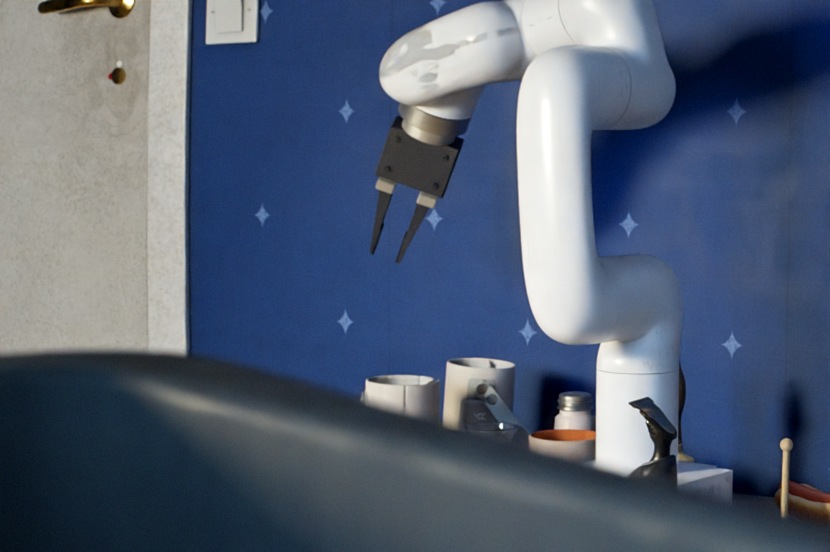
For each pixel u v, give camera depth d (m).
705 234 2.170
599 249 2.221
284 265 2.387
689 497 0.228
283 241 2.382
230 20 2.347
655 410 1.699
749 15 2.110
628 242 2.206
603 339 1.768
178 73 2.391
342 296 2.361
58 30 2.477
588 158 1.708
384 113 2.299
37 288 2.555
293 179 2.362
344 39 2.305
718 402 2.197
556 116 1.696
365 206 2.329
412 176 1.986
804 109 2.104
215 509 0.310
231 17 2.346
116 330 2.509
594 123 1.724
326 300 2.371
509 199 2.254
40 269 2.548
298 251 2.375
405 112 1.941
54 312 2.548
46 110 2.504
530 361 2.277
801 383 2.156
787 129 2.115
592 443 2.001
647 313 1.791
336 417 0.283
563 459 0.251
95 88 2.465
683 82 2.151
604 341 1.779
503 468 0.249
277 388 0.311
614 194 2.203
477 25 1.811
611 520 0.230
